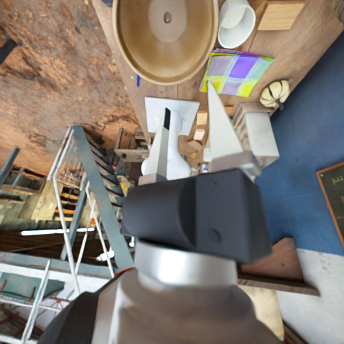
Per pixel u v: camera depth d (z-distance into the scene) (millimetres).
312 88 572
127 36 422
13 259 2443
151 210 82
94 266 2255
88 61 1402
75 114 2160
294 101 663
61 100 1918
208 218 75
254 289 576
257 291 570
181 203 73
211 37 383
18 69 1544
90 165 2058
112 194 2407
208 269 73
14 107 2134
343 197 444
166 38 481
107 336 126
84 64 1433
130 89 691
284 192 706
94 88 1691
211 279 71
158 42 487
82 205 2730
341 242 445
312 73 575
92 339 124
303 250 587
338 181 459
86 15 1081
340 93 469
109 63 1402
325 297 494
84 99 1865
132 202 98
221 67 548
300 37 455
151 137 1069
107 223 1700
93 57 1362
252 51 501
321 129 529
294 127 657
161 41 487
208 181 81
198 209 81
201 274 71
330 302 477
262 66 531
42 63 1462
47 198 5946
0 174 3220
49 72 1549
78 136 2309
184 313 64
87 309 143
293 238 637
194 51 457
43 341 125
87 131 2567
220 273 74
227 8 369
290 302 644
